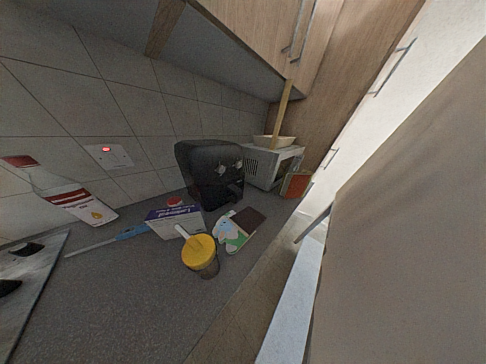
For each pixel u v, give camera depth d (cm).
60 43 22.5
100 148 31.3
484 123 17.8
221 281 24.7
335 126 57.1
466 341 8.6
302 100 62.2
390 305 13.7
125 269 25.8
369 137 81.8
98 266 26.1
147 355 16.4
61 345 16.8
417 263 14.3
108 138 33.3
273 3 24.3
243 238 32.8
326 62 50.1
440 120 27.1
